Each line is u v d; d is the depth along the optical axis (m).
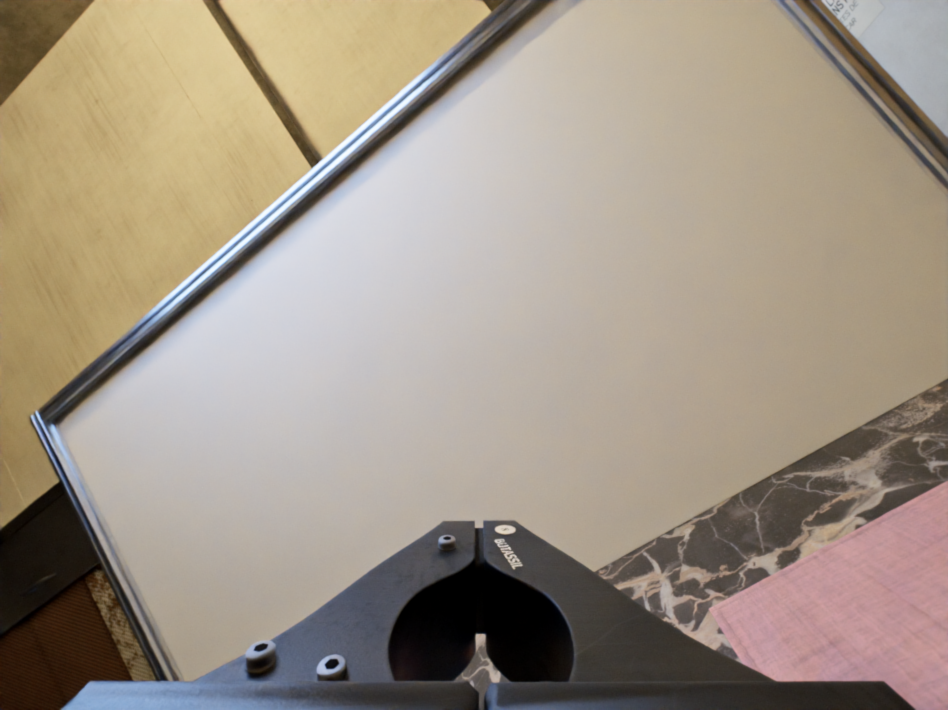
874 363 0.671
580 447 0.773
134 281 1.455
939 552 0.403
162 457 0.986
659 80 0.745
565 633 0.070
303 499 0.902
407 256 0.851
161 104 1.432
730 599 0.508
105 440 1.025
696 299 0.730
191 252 1.401
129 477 1.008
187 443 0.970
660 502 0.742
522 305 0.798
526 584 0.081
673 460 0.737
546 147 0.789
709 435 0.724
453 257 0.829
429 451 0.838
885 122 0.662
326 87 1.290
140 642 0.961
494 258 0.810
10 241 1.589
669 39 0.742
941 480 0.481
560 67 0.784
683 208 0.735
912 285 0.660
